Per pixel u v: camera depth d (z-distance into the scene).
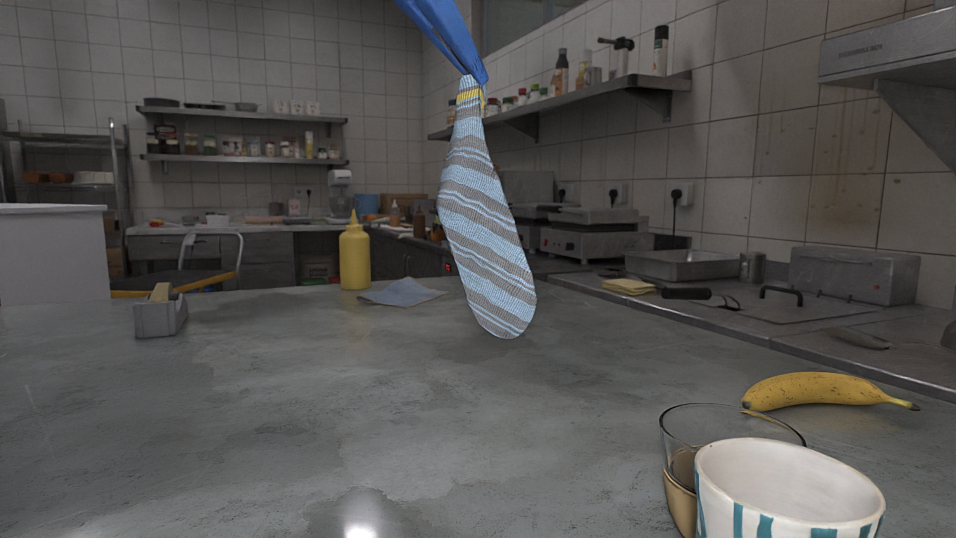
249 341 0.827
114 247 3.882
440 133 3.679
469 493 0.415
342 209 4.092
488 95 3.588
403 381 0.657
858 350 0.907
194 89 4.163
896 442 0.504
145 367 0.704
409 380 0.661
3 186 3.397
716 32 1.856
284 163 4.501
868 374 0.826
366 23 4.610
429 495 0.412
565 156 2.770
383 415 0.558
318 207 4.662
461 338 0.850
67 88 3.845
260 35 4.296
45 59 3.773
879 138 1.400
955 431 0.528
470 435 0.513
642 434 0.518
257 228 3.841
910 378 0.775
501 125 3.312
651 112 2.172
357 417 0.553
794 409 0.579
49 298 1.400
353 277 1.247
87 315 0.990
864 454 0.480
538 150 3.020
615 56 2.359
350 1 4.533
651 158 2.186
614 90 1.961
